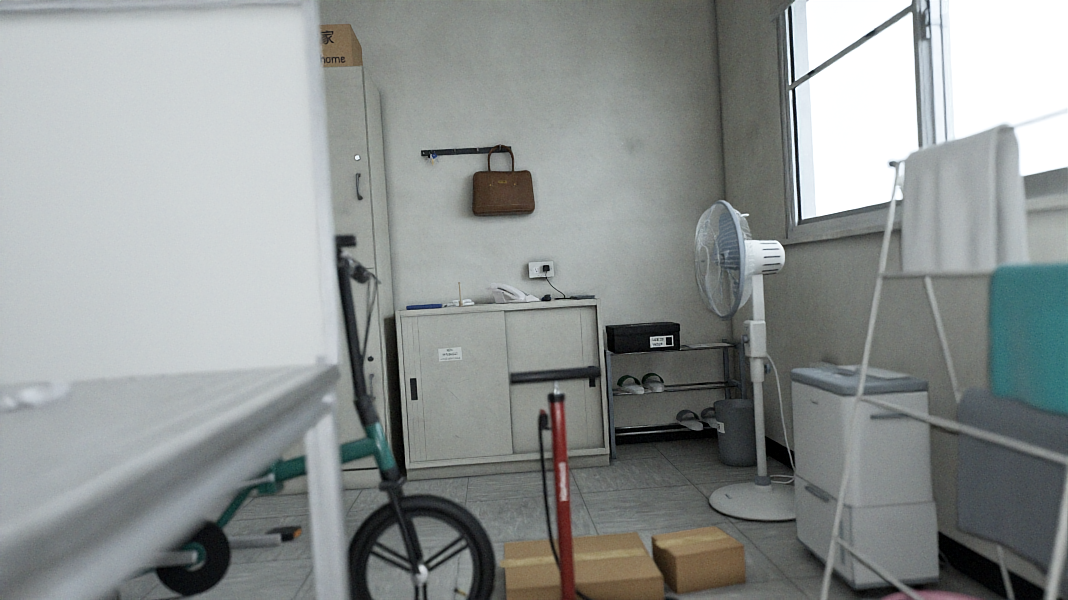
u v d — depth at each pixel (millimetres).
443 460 3070
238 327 1252
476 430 3081
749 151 3170
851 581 1751
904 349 2065
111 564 502
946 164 1375
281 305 1257
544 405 3116
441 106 3427
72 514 440
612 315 3507
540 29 3449
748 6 3079
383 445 1657
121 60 1226
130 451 616
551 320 3109
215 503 682
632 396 3524
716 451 3278
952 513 1889
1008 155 1270
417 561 1603
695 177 3518
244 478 766
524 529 2390
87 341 1232
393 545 2313
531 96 3454
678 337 3290
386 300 3204
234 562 2246
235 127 1244
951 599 1538
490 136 3446
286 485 2984
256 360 1256
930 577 1749
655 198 3507
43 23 1214
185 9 1232
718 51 3496
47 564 406
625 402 3522
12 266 1219
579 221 3485
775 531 2237
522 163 3459
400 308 3437
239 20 1240
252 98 1245
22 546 391
